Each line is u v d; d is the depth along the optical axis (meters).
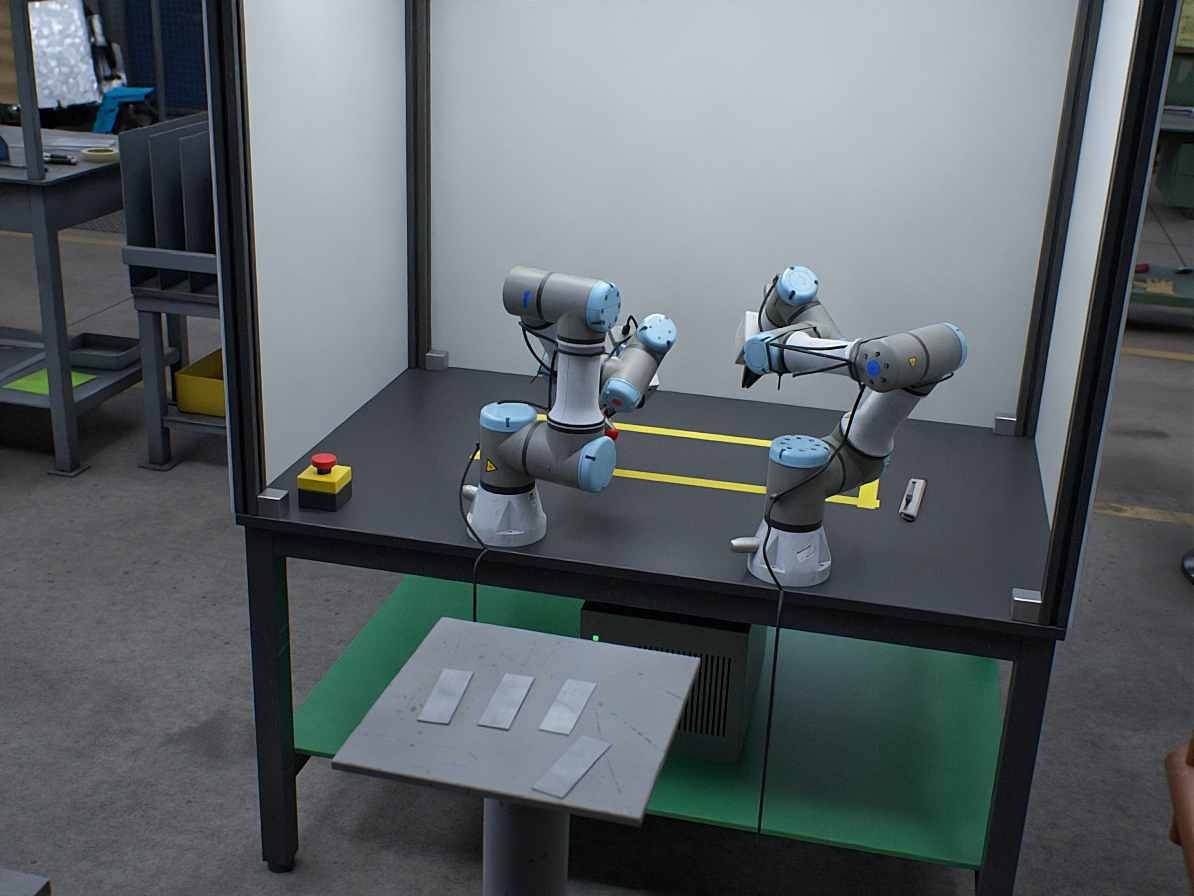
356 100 2.592
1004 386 2.799
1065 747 3.042
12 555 3.693
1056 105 2.602
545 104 2.816
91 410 4.722
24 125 3.827
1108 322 1.885
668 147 2.790
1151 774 2.959
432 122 2.881
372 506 2.346
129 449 4.413
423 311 2.983
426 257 2.951
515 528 2.224
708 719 2.492
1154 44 1.765
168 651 3.265
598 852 2.641
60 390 4.117
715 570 2.173
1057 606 2.043
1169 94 6.294
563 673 1.487
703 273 2.860
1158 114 1.783
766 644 2.926
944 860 2.285
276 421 2.413
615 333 2.412
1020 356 2.772
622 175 2.829
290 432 2.475
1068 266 2.556
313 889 2.510
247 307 2.168
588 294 2.055
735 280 2.850
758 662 2.726
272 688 2.411
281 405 2.426
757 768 2.503
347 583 3.622
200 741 2.928
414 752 1.339
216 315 4.061
